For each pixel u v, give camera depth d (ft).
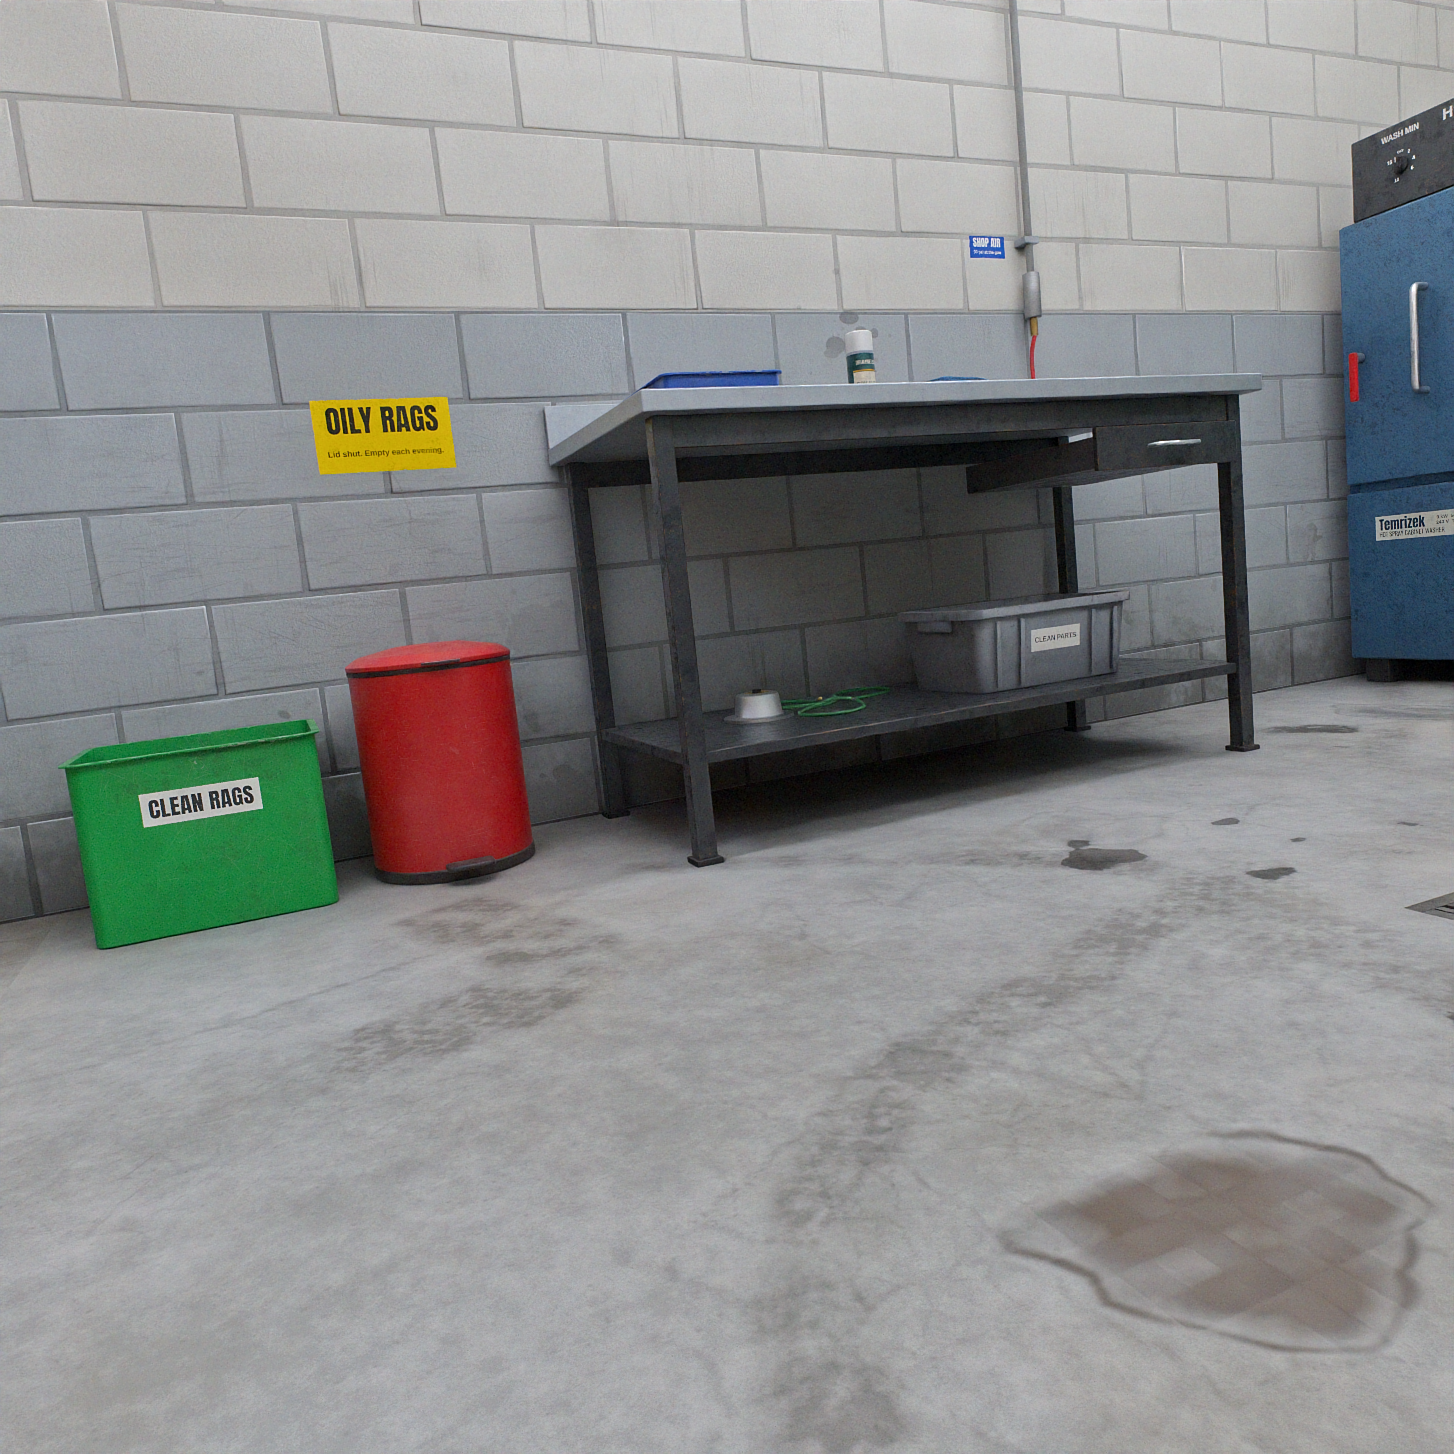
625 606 8.758
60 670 7.224
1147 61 10.448
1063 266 10.230
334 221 7.698
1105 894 5.440
